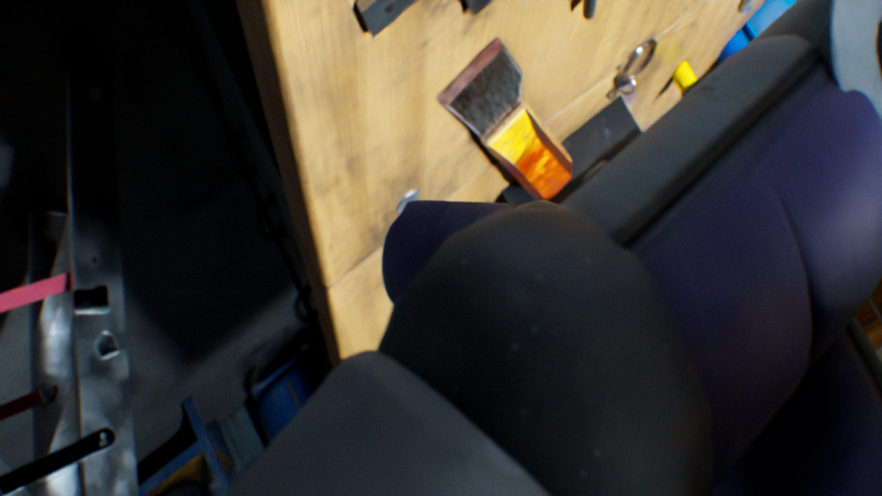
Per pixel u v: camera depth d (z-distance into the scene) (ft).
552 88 1.602
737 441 0.175
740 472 0.214
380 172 1.357
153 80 5.938
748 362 0.169
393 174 1.401
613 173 0.188
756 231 0.173
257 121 3.204
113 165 4.892
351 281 1.677
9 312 6.850
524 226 0.170
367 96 1.130
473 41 1.218
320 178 1.225
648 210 0.174
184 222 7.794
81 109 4.929
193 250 8.338
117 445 4.123
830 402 0.204
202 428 11.347
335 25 0.947
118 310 4.478
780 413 0.210
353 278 1.671
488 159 1.670
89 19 5.051
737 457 0.182
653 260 0.169
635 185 0.180
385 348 0.173
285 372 12.302
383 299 1.928
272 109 1.147
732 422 0.170
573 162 1.908
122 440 4.152
